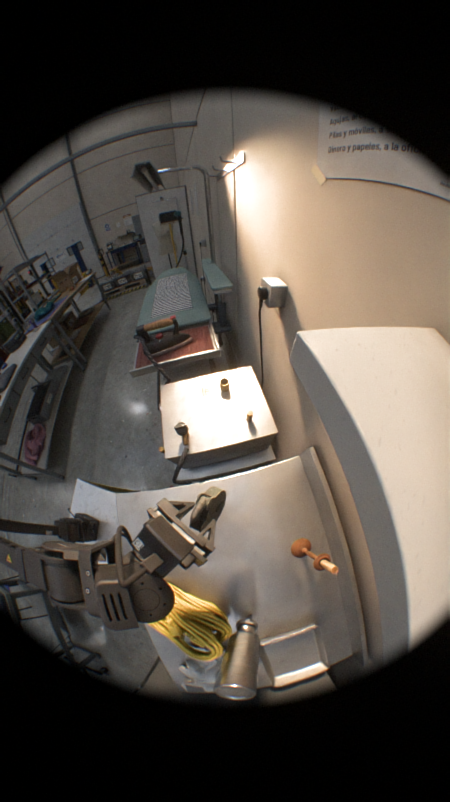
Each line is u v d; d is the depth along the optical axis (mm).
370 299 179
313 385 78
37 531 225
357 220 127
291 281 360
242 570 320
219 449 567
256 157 192
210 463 719
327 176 109
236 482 455
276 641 169
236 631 186
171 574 310
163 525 119
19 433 1447
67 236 2904
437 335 92
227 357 1780
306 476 451
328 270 235
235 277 789
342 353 72
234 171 325
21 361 890
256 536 372
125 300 3068
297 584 282
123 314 2708
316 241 225
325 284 258
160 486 1241
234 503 424
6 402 704
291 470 465
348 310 230
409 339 82
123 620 53
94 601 62
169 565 97
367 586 185
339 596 233
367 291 178
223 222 666
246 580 303
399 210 65
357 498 54
